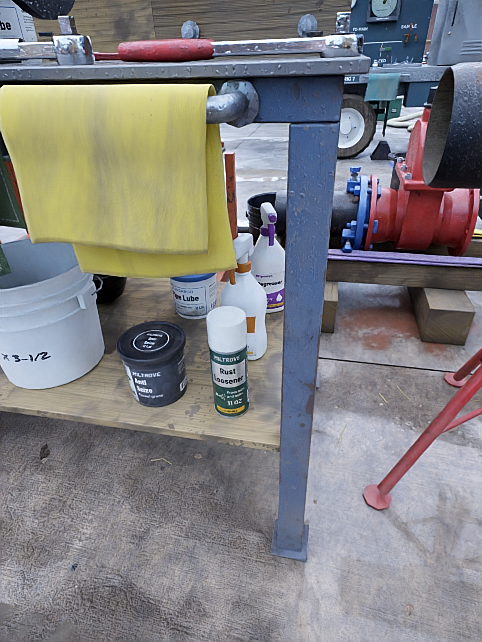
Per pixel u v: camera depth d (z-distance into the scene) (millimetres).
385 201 1415
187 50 421
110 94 349
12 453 1069
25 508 937
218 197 419
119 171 379
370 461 1013
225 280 1814
